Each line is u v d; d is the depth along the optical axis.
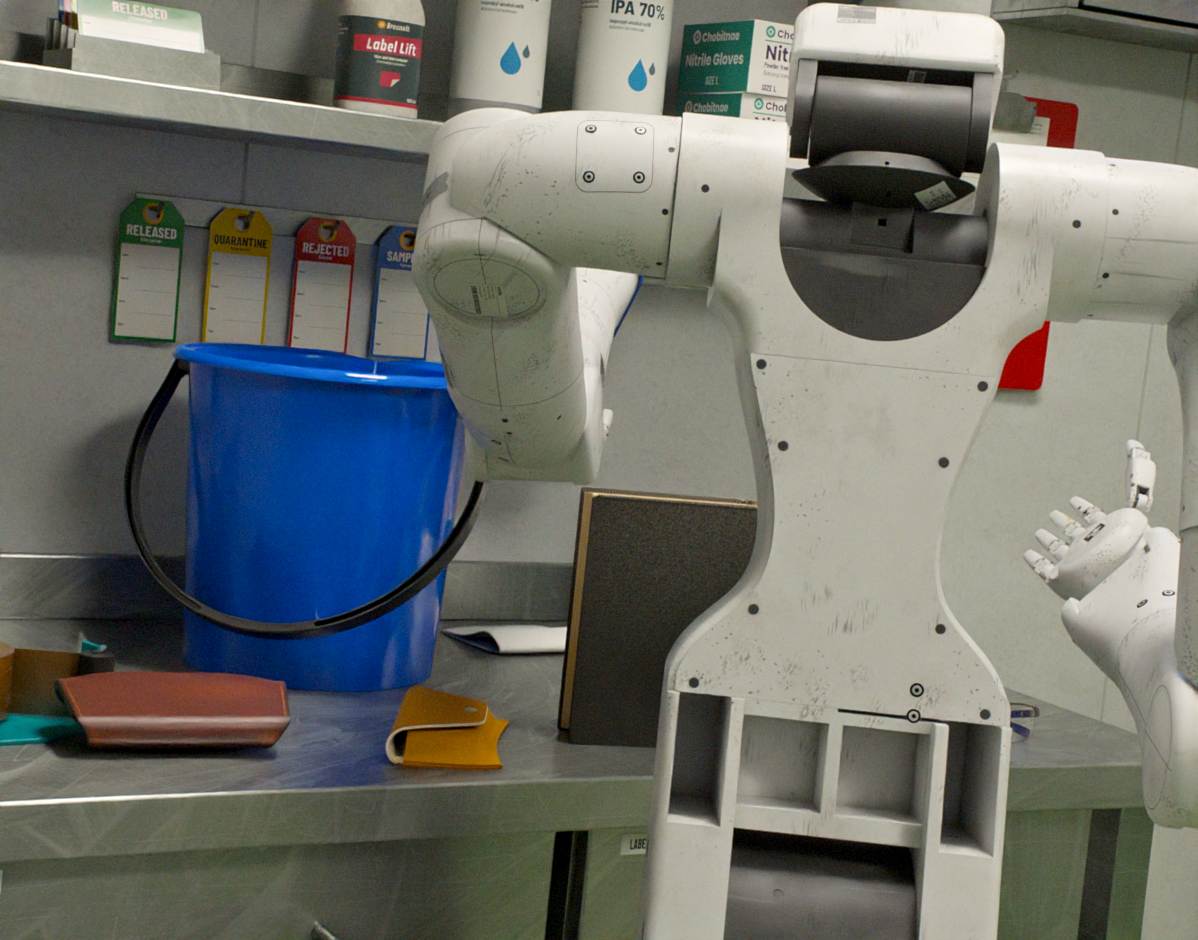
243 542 1.767
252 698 1.558
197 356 1.764
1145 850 1.894
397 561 1.787
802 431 1.244
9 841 1.379
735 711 1.227
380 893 1.540
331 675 1.778
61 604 1.970
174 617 2.023
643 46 2.023
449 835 1.529
